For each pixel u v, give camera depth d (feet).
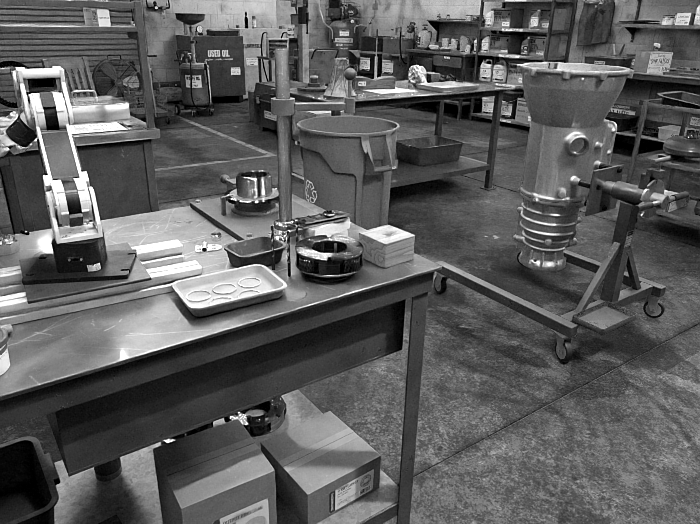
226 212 5.076
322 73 27.283
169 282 3.741
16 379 2.843
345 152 10.976
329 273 3.848
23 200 8.109
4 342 2.845
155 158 19.561
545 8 25.162
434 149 16.292
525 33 26.211
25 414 2.858
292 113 4.369
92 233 3.568
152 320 3.403
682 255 12.481
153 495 5.041
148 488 5.113
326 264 3.823
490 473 6.435
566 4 24.332
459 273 9.926
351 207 11.485
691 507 6.058
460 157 17.404
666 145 13.295
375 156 11.164
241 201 4.896
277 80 4.283
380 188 11.616
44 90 3.853
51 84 3.894
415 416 4.737
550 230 9.292
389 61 30.921
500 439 6.952
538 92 8.521
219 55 30.082
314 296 3.731
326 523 4.800
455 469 6.479
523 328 9.429
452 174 15.855
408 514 5.153
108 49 28.858
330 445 5.128
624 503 6.084
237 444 4.492
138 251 4.014
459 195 16.291
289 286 3.859
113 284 3.485
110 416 3.273
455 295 10.485
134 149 8.770
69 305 3.447
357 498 5.022
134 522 4.775
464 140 23.414
